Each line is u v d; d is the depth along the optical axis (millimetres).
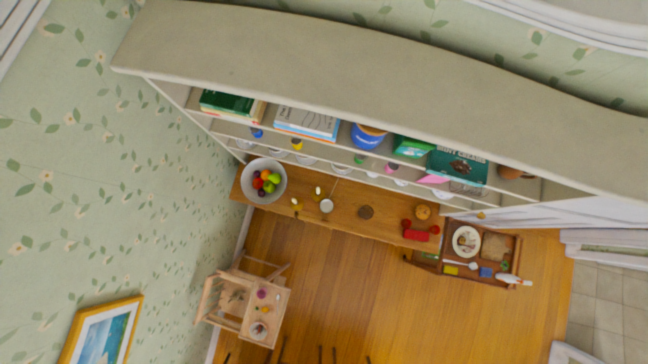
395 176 958
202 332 1780
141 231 896
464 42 487
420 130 465
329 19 539
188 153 1102
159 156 907
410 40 505
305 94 481
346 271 2273
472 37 467
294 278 2266
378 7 471
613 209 855
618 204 777
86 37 494
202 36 512
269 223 2361
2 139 395
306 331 2175
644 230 1586
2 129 392
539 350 2083
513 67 501
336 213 1500
